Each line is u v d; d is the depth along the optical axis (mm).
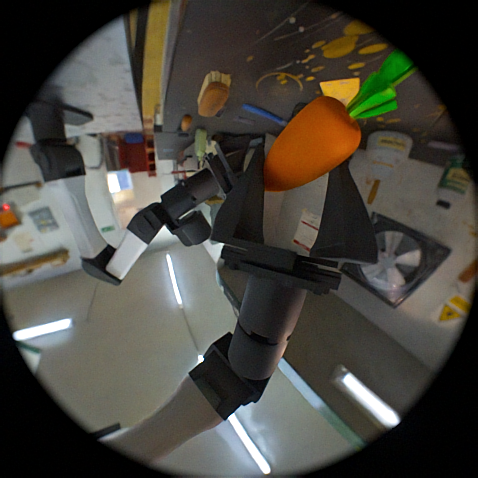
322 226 89
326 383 183
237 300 469
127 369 632
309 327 355
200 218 221
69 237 1197
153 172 2829
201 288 1758
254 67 99
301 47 53
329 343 290
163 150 764
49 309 652
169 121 290
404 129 89
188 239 236
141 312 1229
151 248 2416
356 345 257
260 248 66
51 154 69
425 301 147
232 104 216
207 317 1364
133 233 188
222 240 77
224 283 549
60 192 106
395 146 123
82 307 951
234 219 76
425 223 154
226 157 168
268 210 628
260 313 80
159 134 400
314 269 58
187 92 159
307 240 583
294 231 644
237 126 365
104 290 1317
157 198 3244
